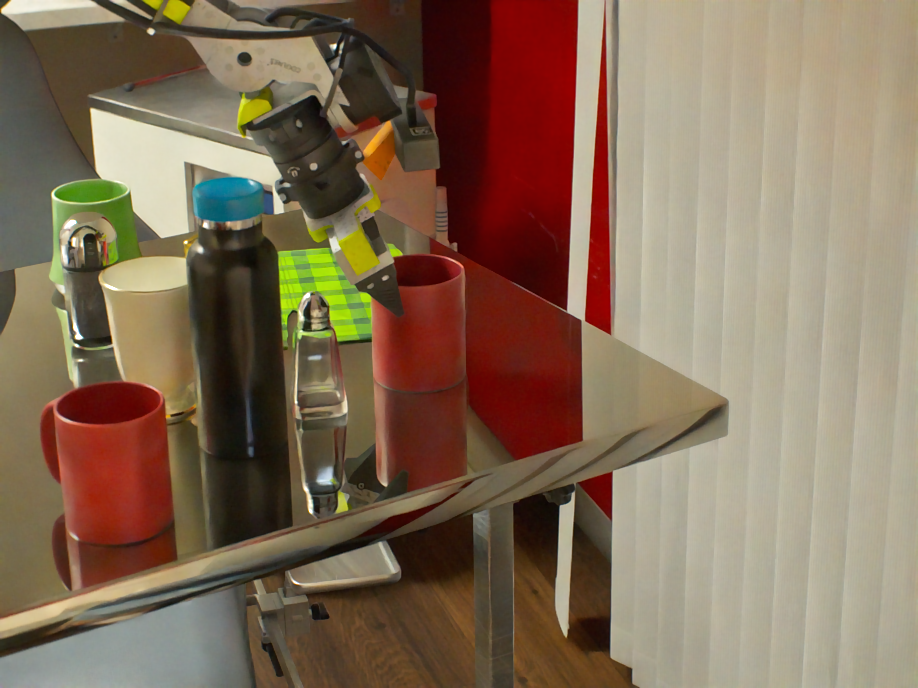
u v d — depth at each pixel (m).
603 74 3.184
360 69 1.608
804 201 2.314
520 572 3.435
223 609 2.176
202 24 1.583
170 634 2.112
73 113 3.895
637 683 3.046
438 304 1.693
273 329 1.582
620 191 2.826
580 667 3.154
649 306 2.797
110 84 3.898
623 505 3.004
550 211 3.502
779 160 2.370
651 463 2.882
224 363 1.574
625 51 2.742
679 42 2.576
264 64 1.593
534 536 3.553
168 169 3.225
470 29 3.775
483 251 3.888
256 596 2.424
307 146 1.631
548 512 3.636
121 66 3.892
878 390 2.221
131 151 3.274
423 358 1.707
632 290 2.861
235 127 3.116
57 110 2.435
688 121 2.600
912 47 2.062
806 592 2.484
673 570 2.861
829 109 2.249
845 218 2.232
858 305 2.252
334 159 1.645
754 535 2.576
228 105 3.230
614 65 2.894
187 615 2.148
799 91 2.318
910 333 2.127
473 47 3.773
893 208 2.137
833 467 2.347
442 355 1.712
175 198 3.236
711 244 2.582
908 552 2.209
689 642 2.830
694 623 2.809
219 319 1.560
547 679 3.123
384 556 2.399
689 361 2.720
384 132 1.666
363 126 3.155
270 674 3.149
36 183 2.395
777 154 2.370
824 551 2.396
